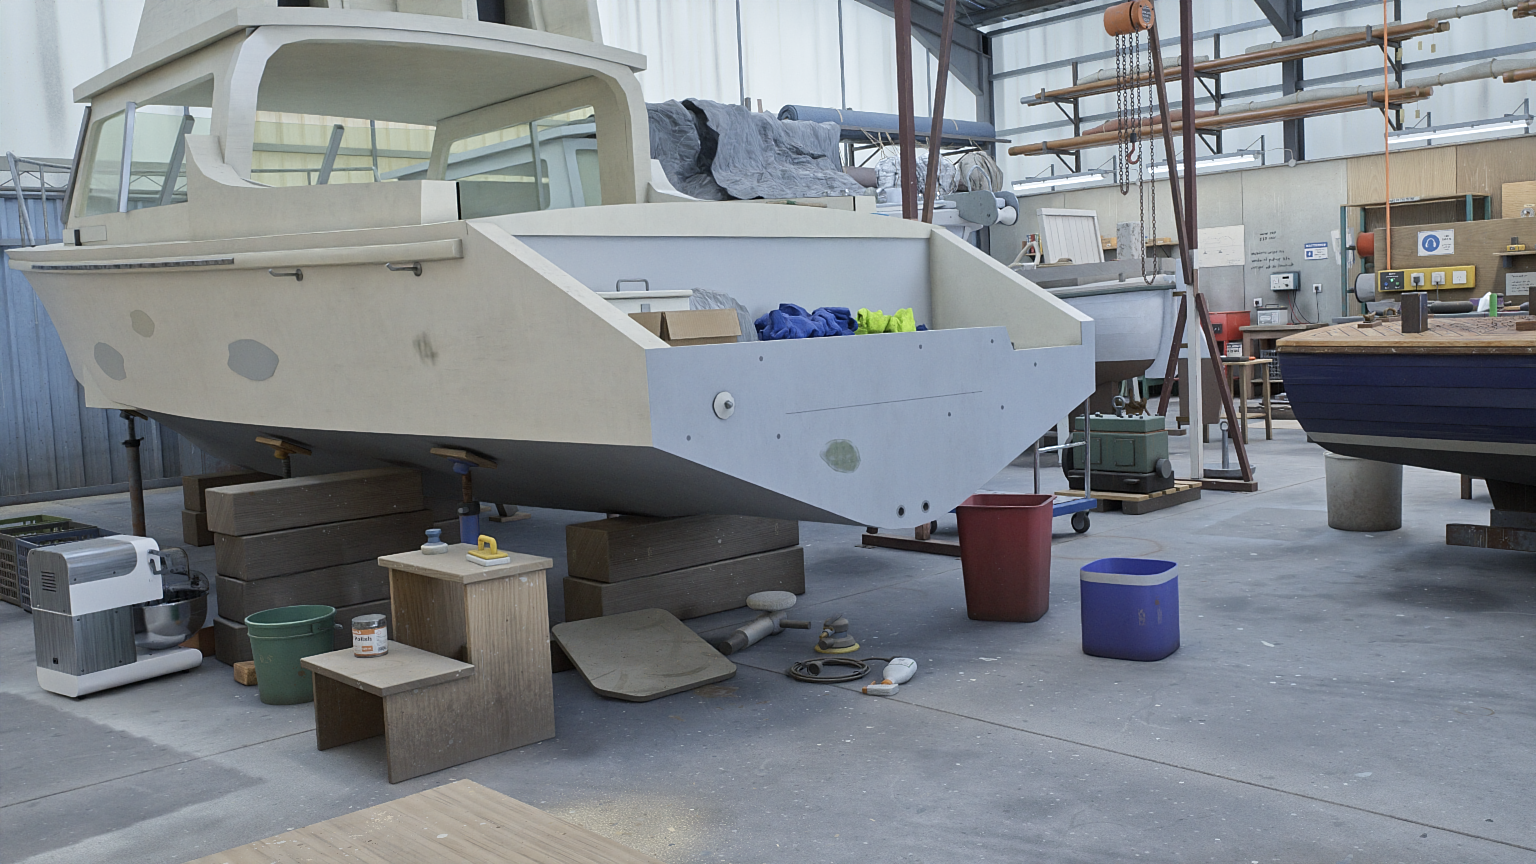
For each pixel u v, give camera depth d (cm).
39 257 620.0
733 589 511.6
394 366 412.2
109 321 575.3
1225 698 369.8
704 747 348.8
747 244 447.4
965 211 701.2
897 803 302.7
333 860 76.7
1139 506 691.3
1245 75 1460.1
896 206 734.4
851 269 481.0
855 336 381.7
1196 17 1495.3
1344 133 1387.1
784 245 458.7
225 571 461.6
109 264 539.2
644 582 485.2
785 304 443.2
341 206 428.8
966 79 1670.0
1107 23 723.3
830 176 881.7
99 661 426.5
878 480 389.5
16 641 516.5
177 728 389.0
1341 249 1325.9
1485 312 887.7
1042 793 304.6
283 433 498.6
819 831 288.5
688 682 402.8
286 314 452.0
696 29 1409.6
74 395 1008.8
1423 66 1310.8
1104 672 401.4
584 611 483.6
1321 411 514.7
